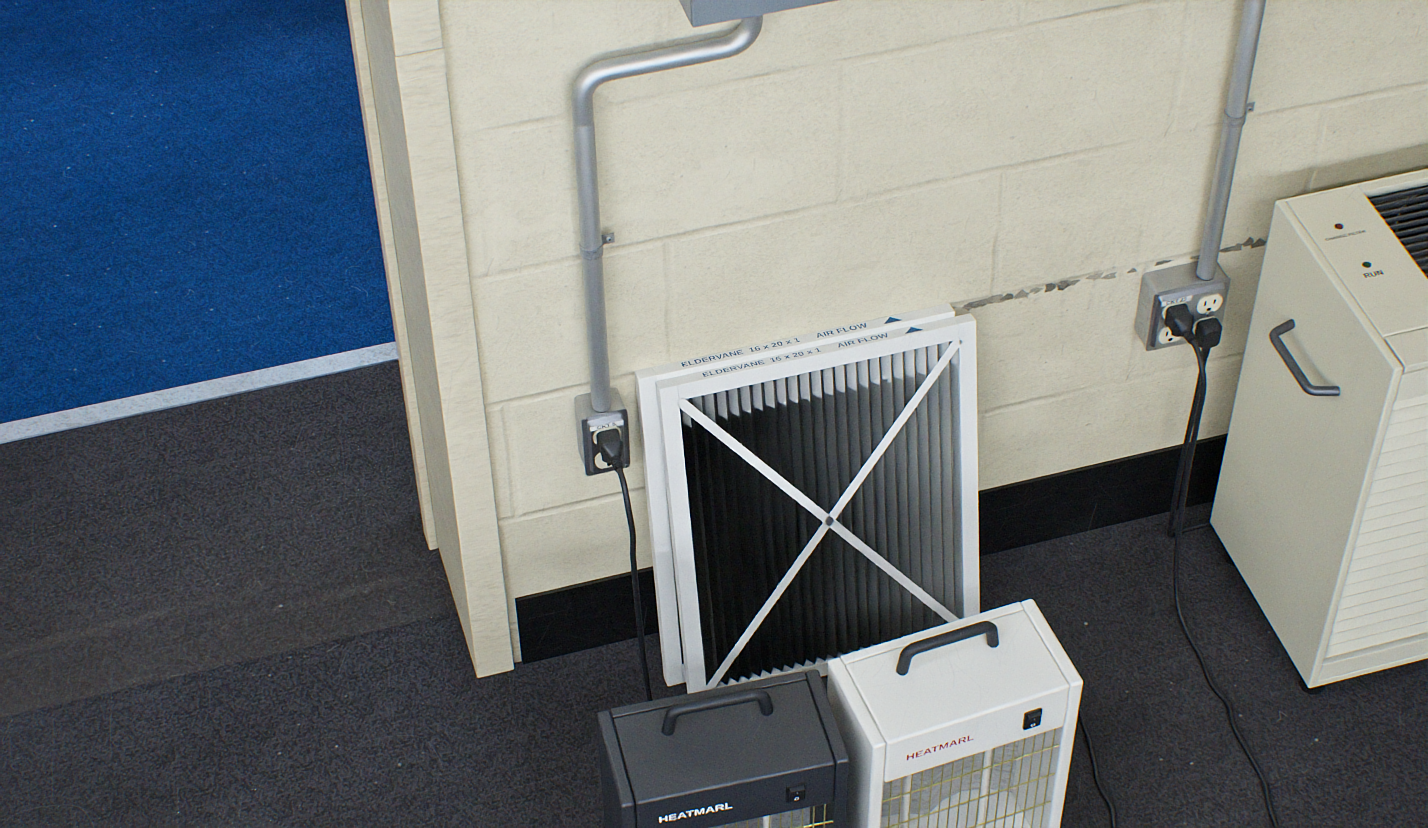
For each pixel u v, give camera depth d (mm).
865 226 2834
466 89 2527
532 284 2747
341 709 3164
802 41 2612
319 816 3049
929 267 2913
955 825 2935
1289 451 3010
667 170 2685
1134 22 2730
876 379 2960
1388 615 3053
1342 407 2841
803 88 2658
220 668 3213
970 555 3145
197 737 3136
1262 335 3011
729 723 2644
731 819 2636
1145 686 3175
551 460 2960
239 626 3262
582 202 2638
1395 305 2766
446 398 2818
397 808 3056
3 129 3991
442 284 2692
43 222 3831
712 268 2810
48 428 3514
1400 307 2763
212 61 4109
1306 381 2844
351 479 3444
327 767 3101
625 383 2903
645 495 3055
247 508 3408
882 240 2858
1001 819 2941
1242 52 2765
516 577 3094
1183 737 3118
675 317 2849
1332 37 2836
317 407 3543
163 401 3549
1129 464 3284
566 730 3137
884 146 2753
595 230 2668
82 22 4188
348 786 3080
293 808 3058
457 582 3165
